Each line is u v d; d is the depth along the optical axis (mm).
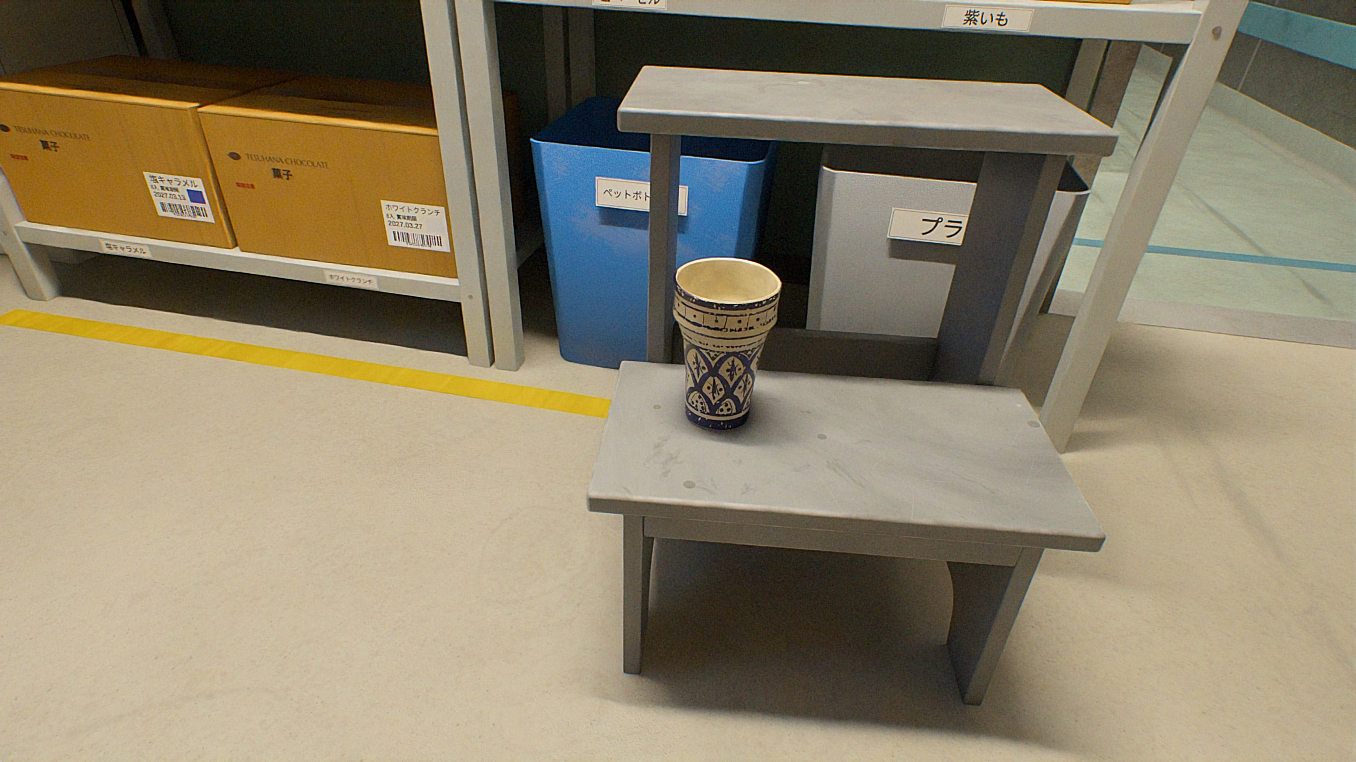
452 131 1015
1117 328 1409
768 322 609
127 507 919
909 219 978
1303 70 2451
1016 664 772
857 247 1016
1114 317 957
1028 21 814
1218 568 898
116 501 927
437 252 1147
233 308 1352
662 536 643
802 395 721
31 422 1054
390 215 1128
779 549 896
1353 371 1303
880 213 983
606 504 594
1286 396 1228
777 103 647
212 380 1156
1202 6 782
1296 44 2475
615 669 749
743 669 754
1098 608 839
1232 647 802
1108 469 1050
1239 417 1171
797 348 895
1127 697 746
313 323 1317
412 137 1056
